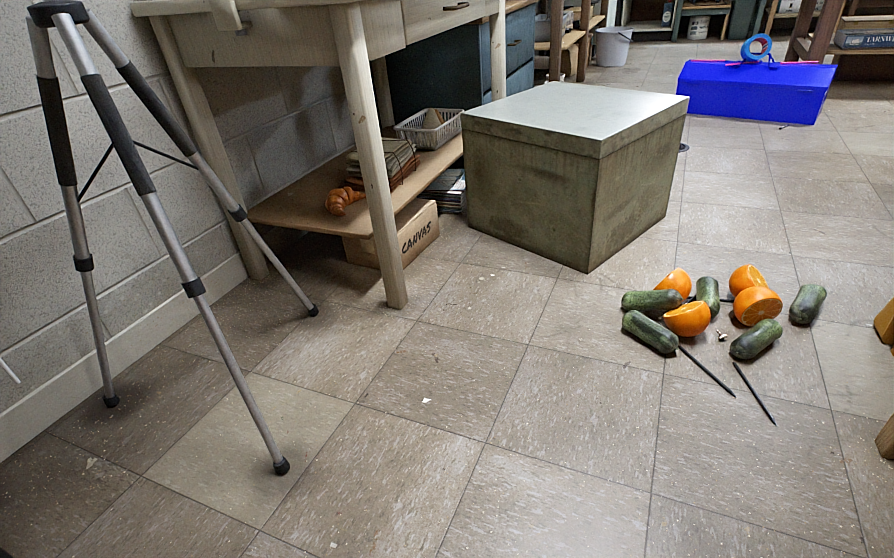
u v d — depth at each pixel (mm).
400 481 881
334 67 1744
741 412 945
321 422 1011
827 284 1254
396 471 899
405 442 951
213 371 1170
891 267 1292
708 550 739
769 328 1060
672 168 1509
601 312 1235
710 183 1814
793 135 2154
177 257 762
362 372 1125
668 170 1494
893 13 4043
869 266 1304
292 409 1048
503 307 1286
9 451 1002
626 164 1286
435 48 1874
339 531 812
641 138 1289
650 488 830
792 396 967
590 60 3847
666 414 956
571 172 1257
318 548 791
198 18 1054
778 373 1019
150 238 1219
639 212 1463
